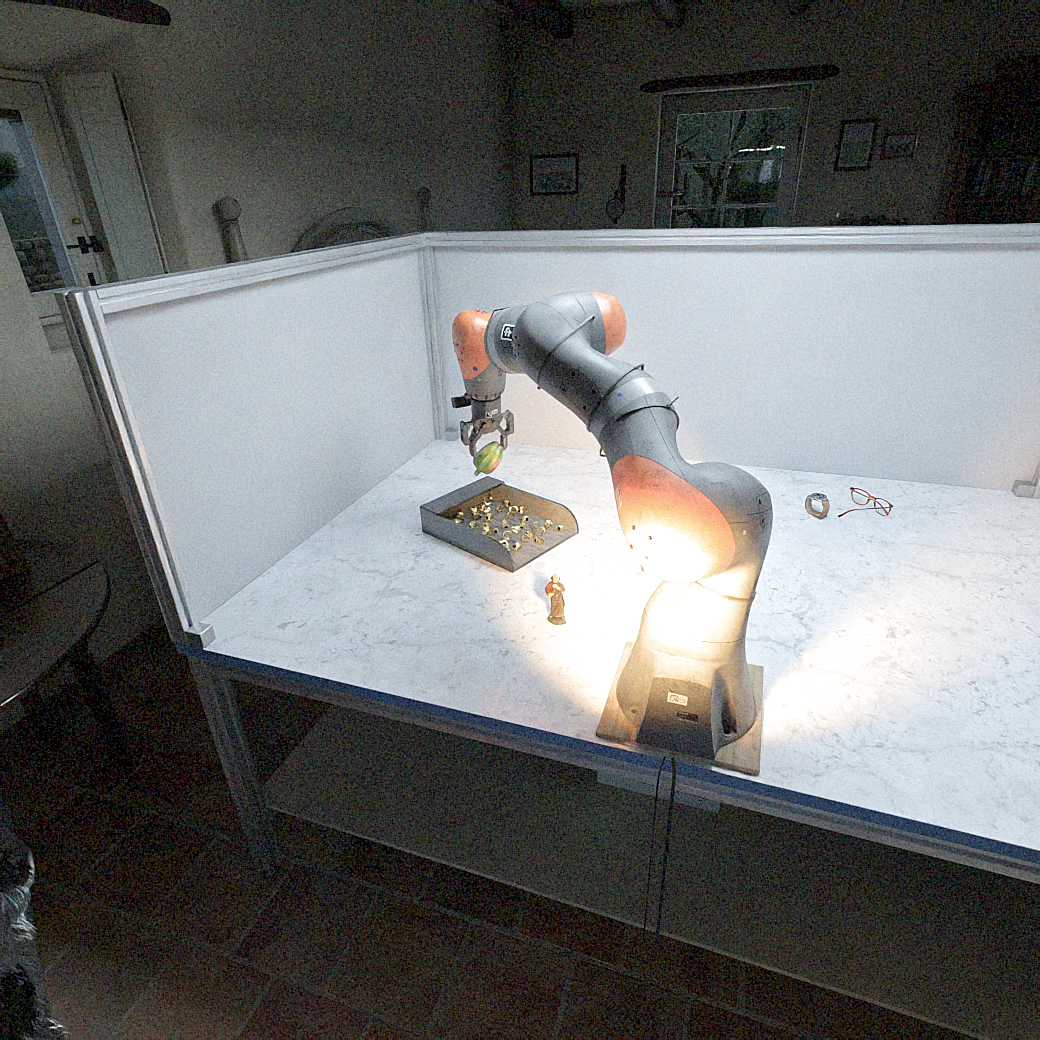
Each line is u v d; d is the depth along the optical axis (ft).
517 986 4.904
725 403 6.787
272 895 5.600
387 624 4.677
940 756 3.480
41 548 6.257
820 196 16.231
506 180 17.934
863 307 5.997
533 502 6.003
